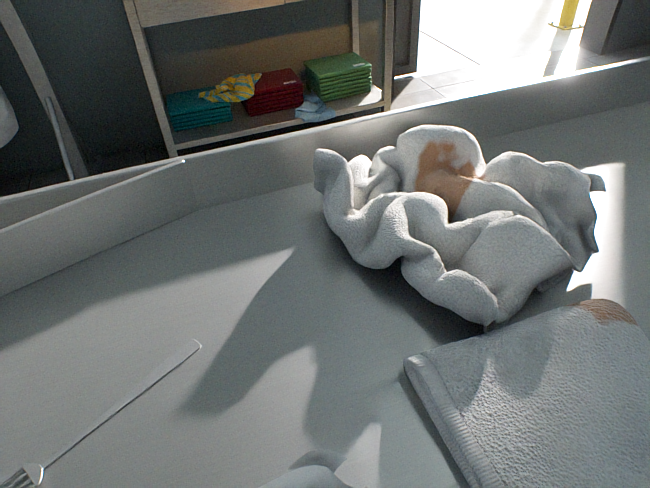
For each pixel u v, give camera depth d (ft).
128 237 1.824
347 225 1.568
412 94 9.872
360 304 1.517
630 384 1.167
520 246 1.402
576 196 1.522
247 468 1.143
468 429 1.105
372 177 1.763
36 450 1.204
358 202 1.739
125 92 8.043
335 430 1.204
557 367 1.220
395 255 1.431
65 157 6.265
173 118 7.426
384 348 1.384
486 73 10.493
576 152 2.132
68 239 1.682
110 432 1.232
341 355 1.374
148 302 1.578
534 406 1.148
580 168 2.033
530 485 1.000
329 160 1.611
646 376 1.177
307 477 0.908
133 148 8.676
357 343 1.403
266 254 1.727
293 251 1.731
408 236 1.428
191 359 1.394
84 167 6.907
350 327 1.449
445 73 10.610
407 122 2.058
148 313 1.541
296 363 1.362
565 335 1.265
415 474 1.111
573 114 2.366
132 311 1.552
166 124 7.032
